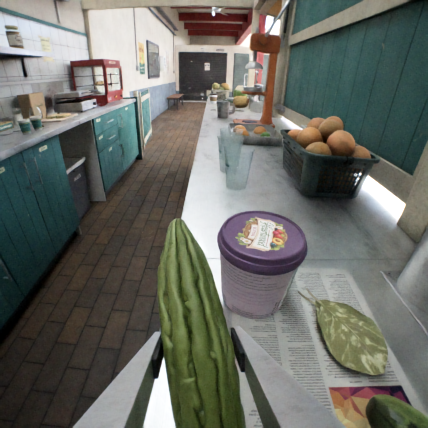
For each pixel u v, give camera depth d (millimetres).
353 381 247
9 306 1159
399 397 230
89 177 2378
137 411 71
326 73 1022
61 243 1684
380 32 650
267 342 294
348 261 429
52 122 1742
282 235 303
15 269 1214
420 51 516
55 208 1600
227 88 2709
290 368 264
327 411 59
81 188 2165
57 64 2251
